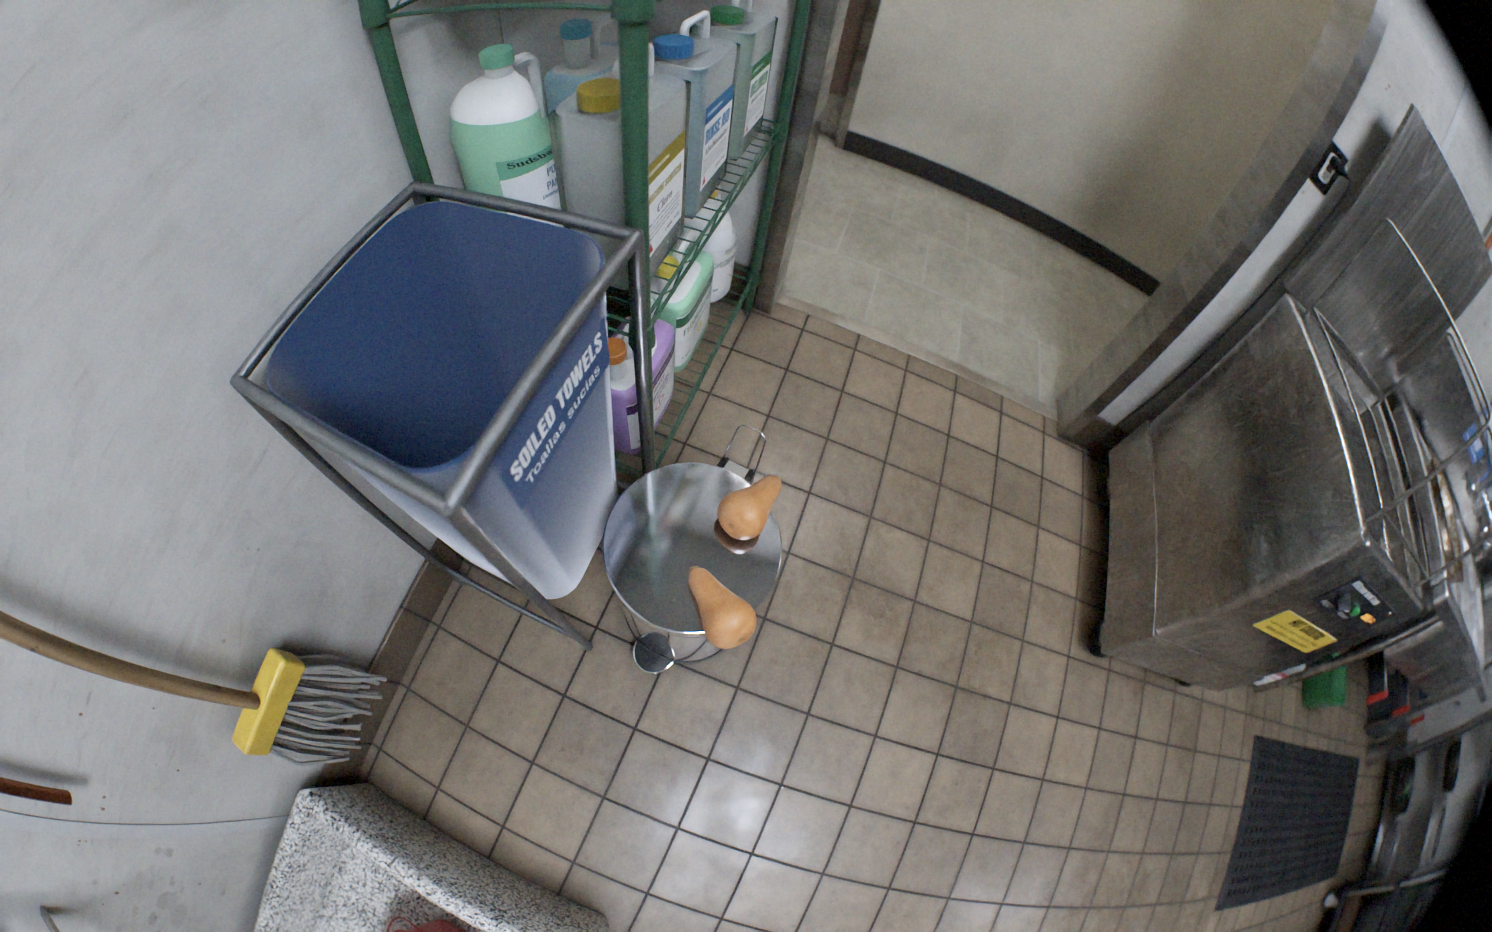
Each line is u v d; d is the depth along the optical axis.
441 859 0.695
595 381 0.583
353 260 0.489
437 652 1.001
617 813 0.884
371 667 0.844
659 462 1.095
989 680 1.036
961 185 1.871
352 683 0.736
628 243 0.485
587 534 0.825
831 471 1.260
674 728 0.973
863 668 1.047
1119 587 0.971
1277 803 0.749
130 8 0.111
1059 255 1.800
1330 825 0.603
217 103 0.262
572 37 0.545
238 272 0.381
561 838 0.848
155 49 0.164
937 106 1.634
